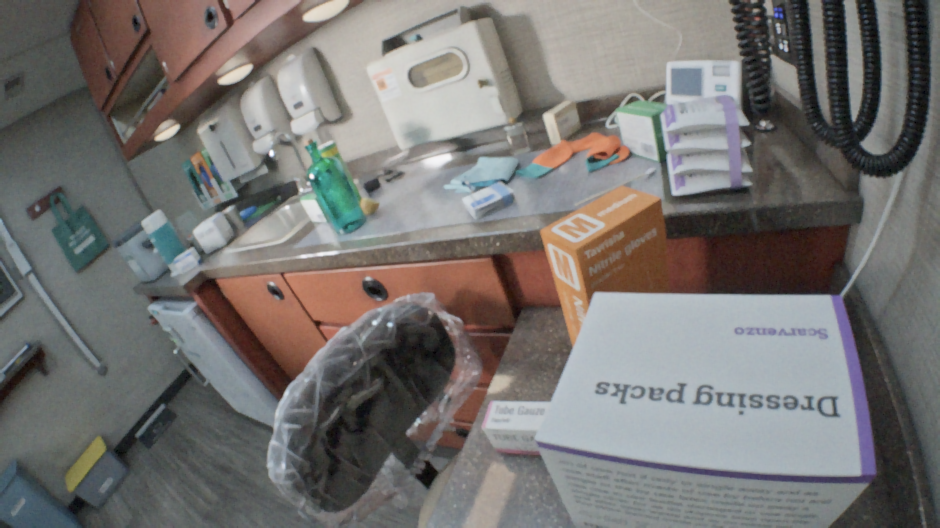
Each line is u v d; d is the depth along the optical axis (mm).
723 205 447
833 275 432
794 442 171
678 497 221
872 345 308
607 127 859
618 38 804
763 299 270
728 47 712
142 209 2155
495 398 551
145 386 2056
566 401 269
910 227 245
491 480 438
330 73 1134
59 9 844
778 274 483
